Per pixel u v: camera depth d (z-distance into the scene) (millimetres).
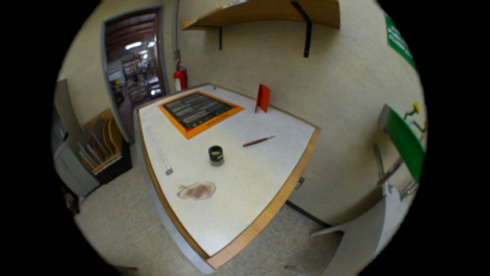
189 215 194
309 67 404
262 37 476
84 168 415
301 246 559
